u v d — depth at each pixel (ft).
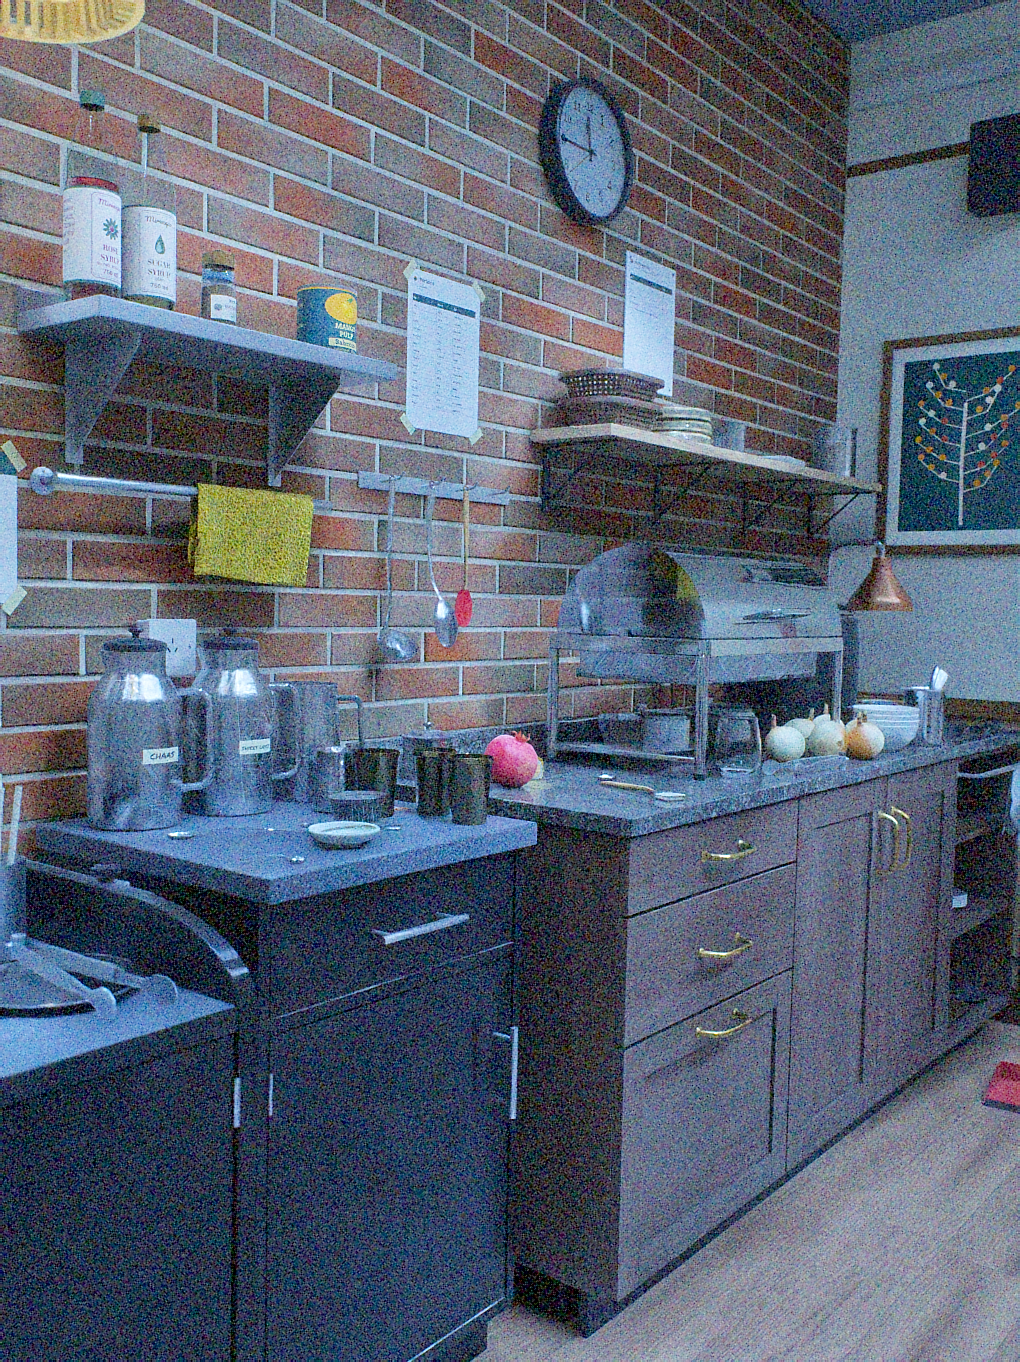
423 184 7.834
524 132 8.578
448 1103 5.933
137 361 6.277
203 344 5.925
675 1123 6.851
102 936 4.609
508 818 6.321
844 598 12.788
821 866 8.176
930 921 9.849
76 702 6.110
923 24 12.082
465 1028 6.003
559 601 9.192
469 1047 6.035
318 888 5.083
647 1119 6.615
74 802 6.132
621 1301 6.885
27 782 5.929
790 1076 7.915
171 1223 3.986
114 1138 3.801
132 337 5.695
